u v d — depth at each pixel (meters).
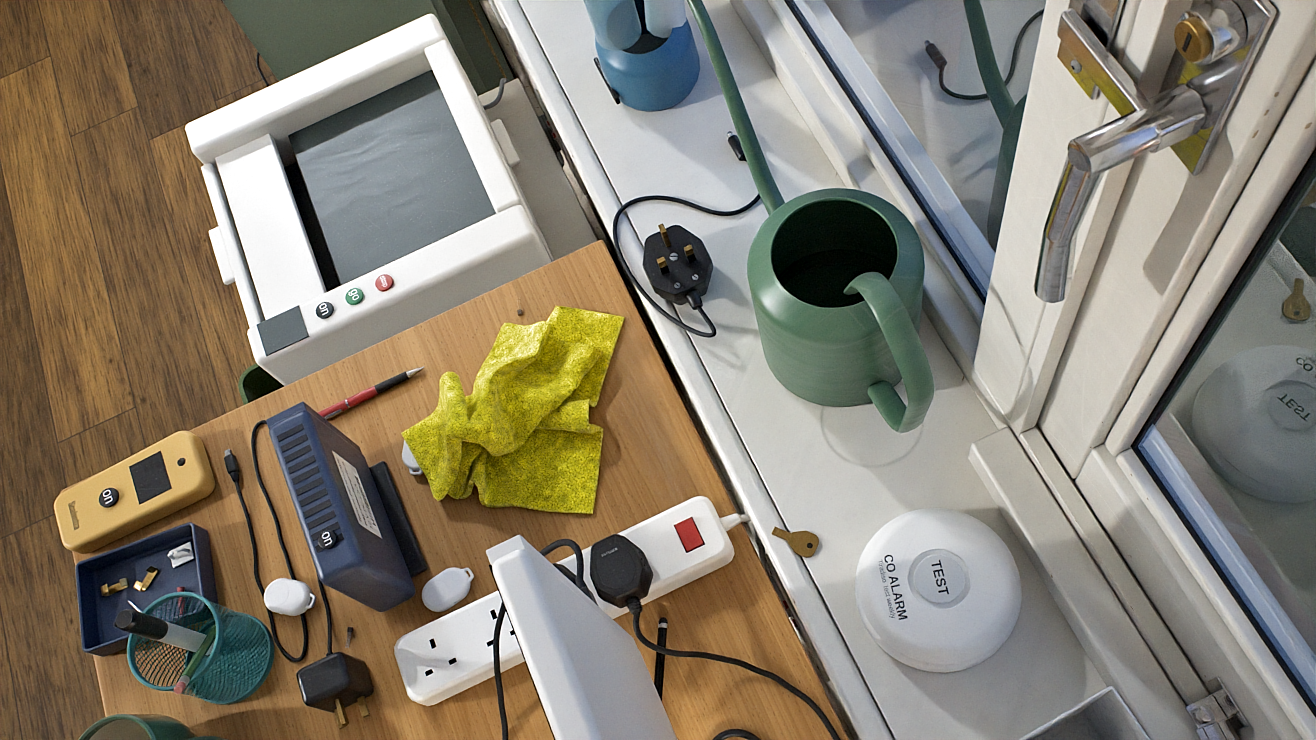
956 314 0.809
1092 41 0.418
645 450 1.055
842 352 0.735
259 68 2.305
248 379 1.833
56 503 1.098
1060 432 0.723
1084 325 0.607
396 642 0.988
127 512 1.082
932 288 0.820
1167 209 0.468
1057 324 0.605
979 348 0.757
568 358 1.083
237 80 2.307
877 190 0.859
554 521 1.041
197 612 1.015
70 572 1.919
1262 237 0.444
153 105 2.314
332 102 1.359
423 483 1.076
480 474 1.034
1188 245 0.465
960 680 0.739
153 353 2.072
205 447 1.127
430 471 1.067
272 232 1.297
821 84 0.906
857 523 0.790
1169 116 0.401
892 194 0.856
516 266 1.252
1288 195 0.416
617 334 1.102
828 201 0.778
